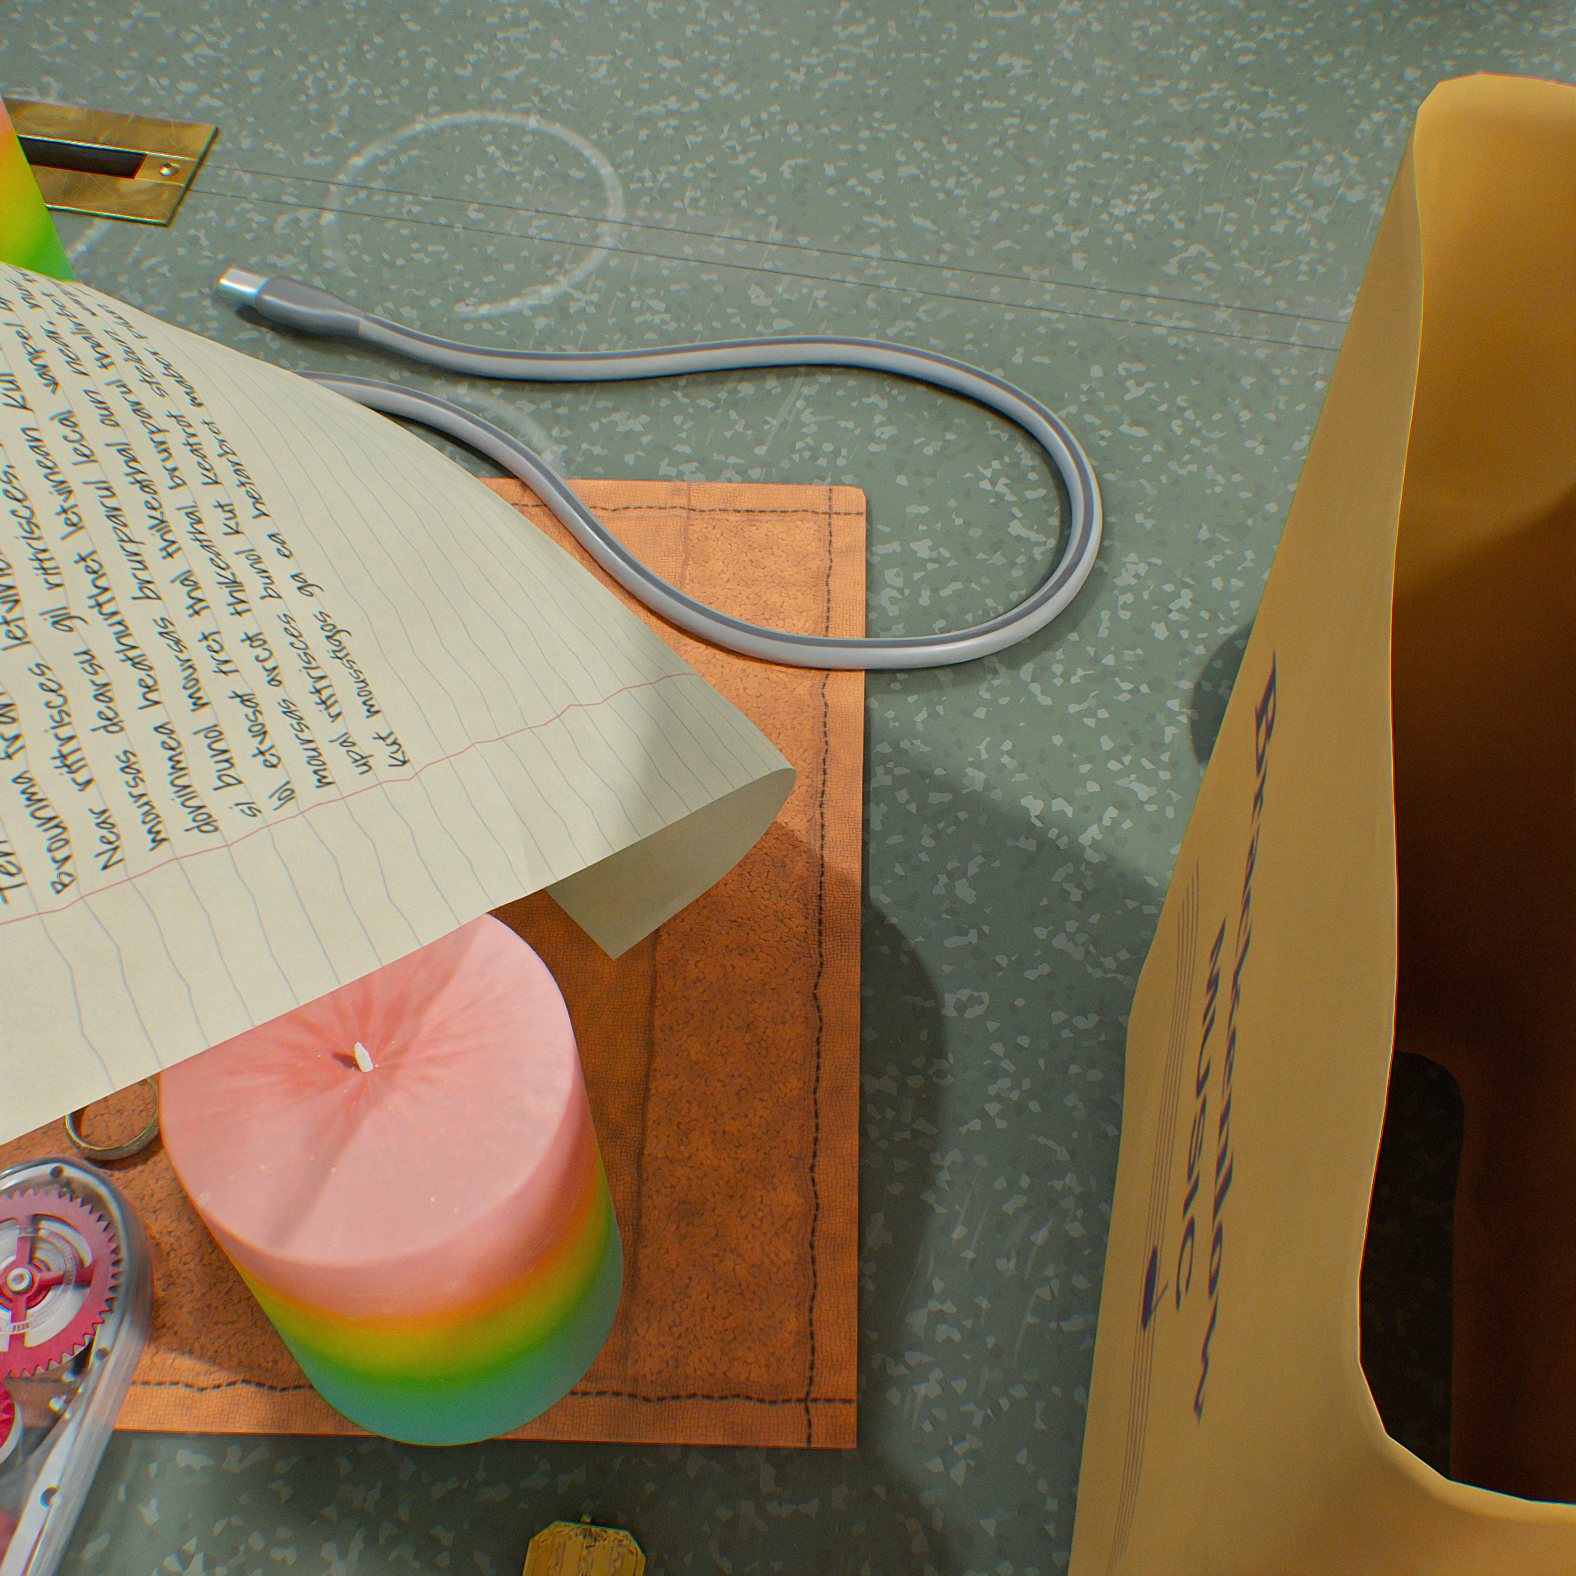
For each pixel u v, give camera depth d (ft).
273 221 1.877
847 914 1.470
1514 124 0.795
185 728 1.001
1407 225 0.752
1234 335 1.799
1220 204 1.891
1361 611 0.703
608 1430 1.271
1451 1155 1.380
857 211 1.885
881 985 1.450
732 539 1.660
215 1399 1.282
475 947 1.081
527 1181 1.014
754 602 1.624
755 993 1.435
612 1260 1.256
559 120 1.954
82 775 0.954
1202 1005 1.032
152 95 1.973
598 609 1.316
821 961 1.449
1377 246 0.809
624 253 1.855
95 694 0.968
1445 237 0.846
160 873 0.974
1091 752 1.558
